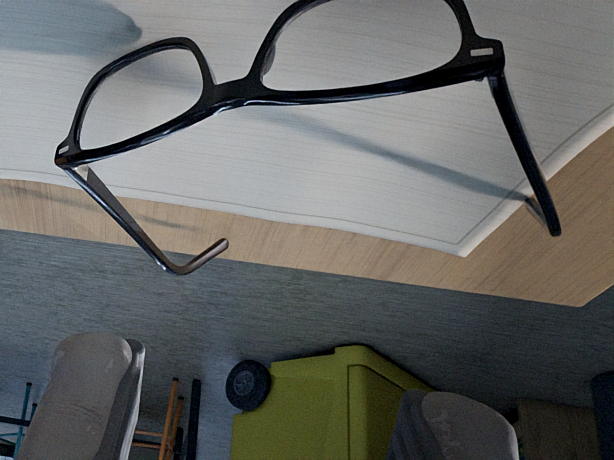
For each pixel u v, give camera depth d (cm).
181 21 25.7
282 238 37.2
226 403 351.3
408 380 275.6
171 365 320.5
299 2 23.3
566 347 238.9
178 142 31.8
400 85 20.1
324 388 269.2
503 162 28.9
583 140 27.2
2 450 515.9
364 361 260.8
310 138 29.7
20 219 40.5
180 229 38.2
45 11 26.5
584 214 31.1
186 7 25.1
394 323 246.7
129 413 10.2
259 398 284.8
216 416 371.8
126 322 288.4
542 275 35.7
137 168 33.9
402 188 31.6
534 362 252.5
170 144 32.0
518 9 22.9
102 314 285.9
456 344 251.7
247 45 26.2
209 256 36.3
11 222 40.9
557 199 30.6
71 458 9.0
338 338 265.1
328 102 21.1
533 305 219.9
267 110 28.8
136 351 11.2
